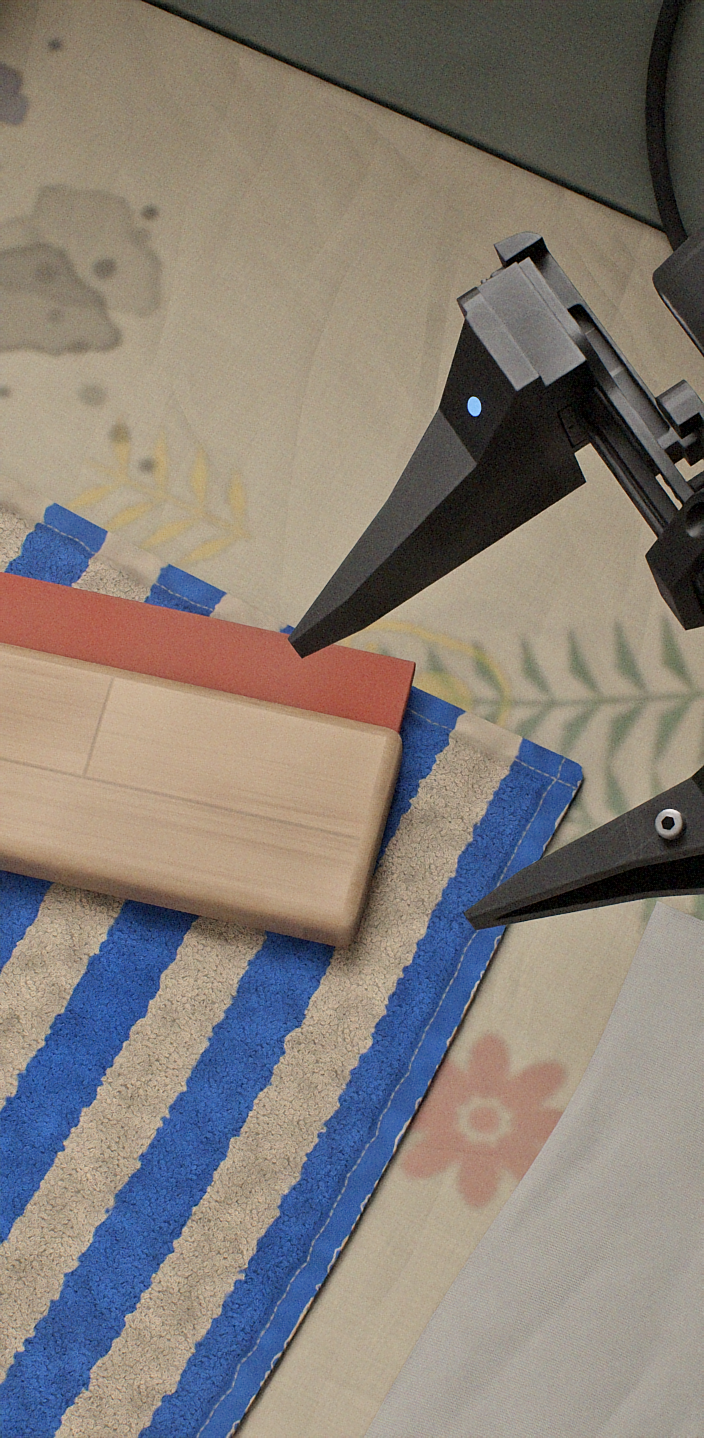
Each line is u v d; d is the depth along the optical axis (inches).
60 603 44.88
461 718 44.98
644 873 27.58
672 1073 43.00
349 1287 41.77
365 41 50.26
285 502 46.60
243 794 43.40
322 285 48.15
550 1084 42.96
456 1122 42.72
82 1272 41.62
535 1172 42.41
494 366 27.41
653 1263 41.92
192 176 48.96
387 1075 42.79
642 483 27.87
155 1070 42.79
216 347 47.68
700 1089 42.92
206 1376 41.07
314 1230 41.90
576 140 49.50
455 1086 42.93
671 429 27.94
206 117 49.42
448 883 43.95
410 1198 42.28
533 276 27.87
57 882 43.59
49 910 43.72
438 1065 42.90
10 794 43.36
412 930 43.66
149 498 46.60
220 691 44.12
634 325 47.92
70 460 46.86
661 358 47.68
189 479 46.74
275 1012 43.15
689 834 26.47
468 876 44.00
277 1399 41.14
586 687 45.41
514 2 50.61
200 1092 42.67
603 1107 42.79
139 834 43.14
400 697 44.33
